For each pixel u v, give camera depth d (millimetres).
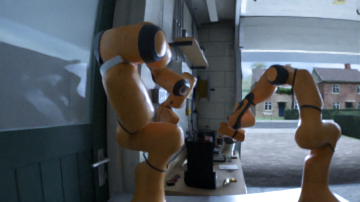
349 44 2017
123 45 430
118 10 923
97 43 457
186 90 856
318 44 2152
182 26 1682
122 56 448
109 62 441
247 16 2045
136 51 431
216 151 1572
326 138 587
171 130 589
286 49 2345
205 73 2645
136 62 465
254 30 2189
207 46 2655
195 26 2457
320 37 2054
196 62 1889
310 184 610
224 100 2567
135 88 455
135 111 483
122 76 425
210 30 2655
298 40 2176
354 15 1610
